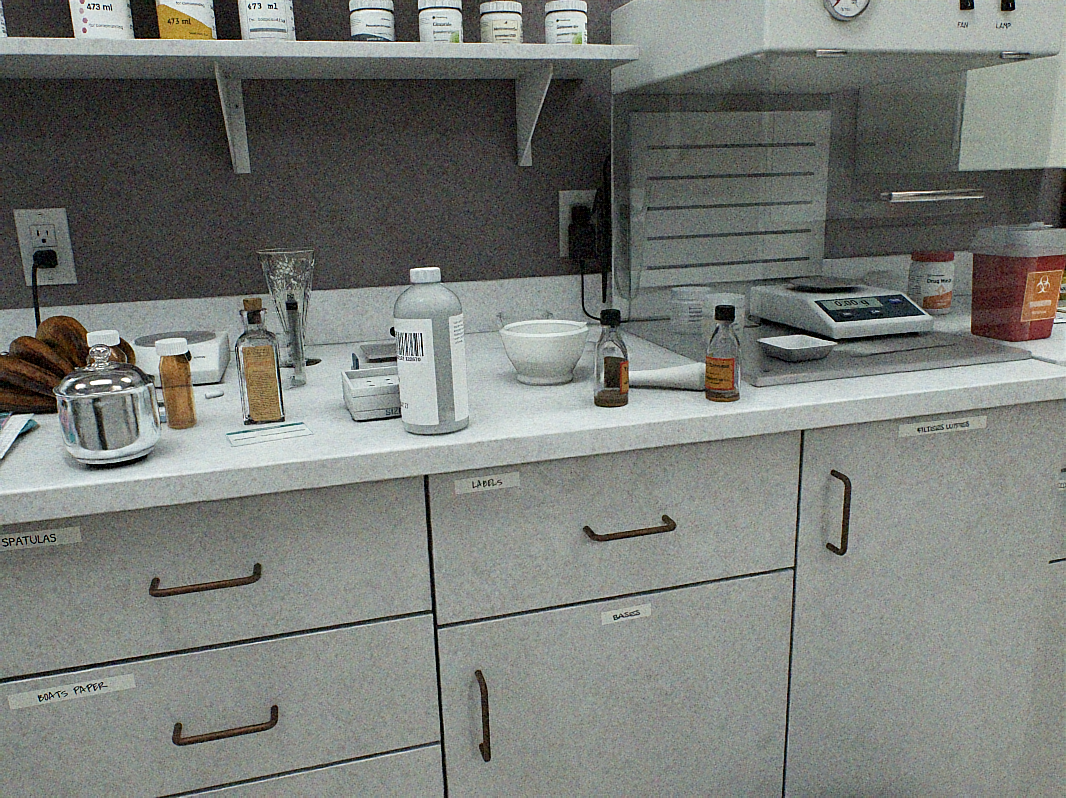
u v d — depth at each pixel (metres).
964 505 1.100
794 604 1.064
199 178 1.320
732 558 1.020
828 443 1.019
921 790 1.201
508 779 1.006
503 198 1.457
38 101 1.238
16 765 0.843
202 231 1.339
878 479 1.052
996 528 1.124
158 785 0.888
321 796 0.944
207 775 0.901
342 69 1.230
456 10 1.203
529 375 1.092
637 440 0.923
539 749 1.008
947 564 1.116
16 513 0.767
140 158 1.292
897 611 1.111
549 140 1.455
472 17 1.375
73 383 0.791
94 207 1.290
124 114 1.272
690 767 1.077
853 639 1.102
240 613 0.869
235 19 1.283
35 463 0.839
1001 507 1.118
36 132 1.247
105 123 1.268
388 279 1.436
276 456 0.838
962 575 1.127
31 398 1.012
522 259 1.491
